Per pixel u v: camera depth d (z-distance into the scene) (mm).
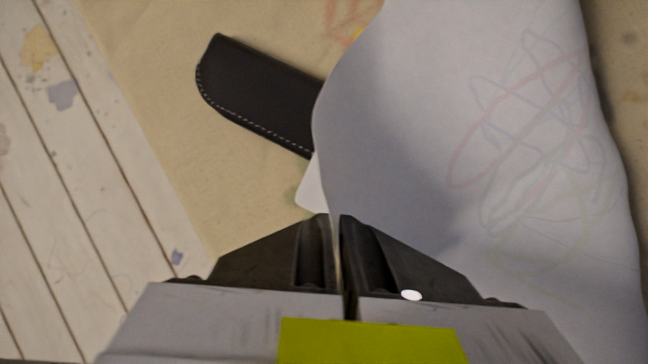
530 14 168
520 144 177
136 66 239
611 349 172
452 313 84
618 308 170
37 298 1249
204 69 216
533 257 181
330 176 149
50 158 1254
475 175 183
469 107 178
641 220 193
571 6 170
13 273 1265
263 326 75
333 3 220
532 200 179
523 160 178
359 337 60
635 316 171
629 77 195
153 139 236
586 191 174
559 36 169
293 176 221
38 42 1268
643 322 172
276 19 225
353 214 167
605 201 174
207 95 218
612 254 172
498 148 179
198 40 232
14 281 1263
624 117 195
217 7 231
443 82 177
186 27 234
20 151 1270
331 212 140
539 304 182
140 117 238
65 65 1251
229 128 228
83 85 1239
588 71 176
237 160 227
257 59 210
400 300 86
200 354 68
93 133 1229
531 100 173
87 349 1216
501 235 185
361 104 170
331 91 157
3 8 1292
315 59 221
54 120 1253
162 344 69
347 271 116
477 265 189
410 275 102
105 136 1223
